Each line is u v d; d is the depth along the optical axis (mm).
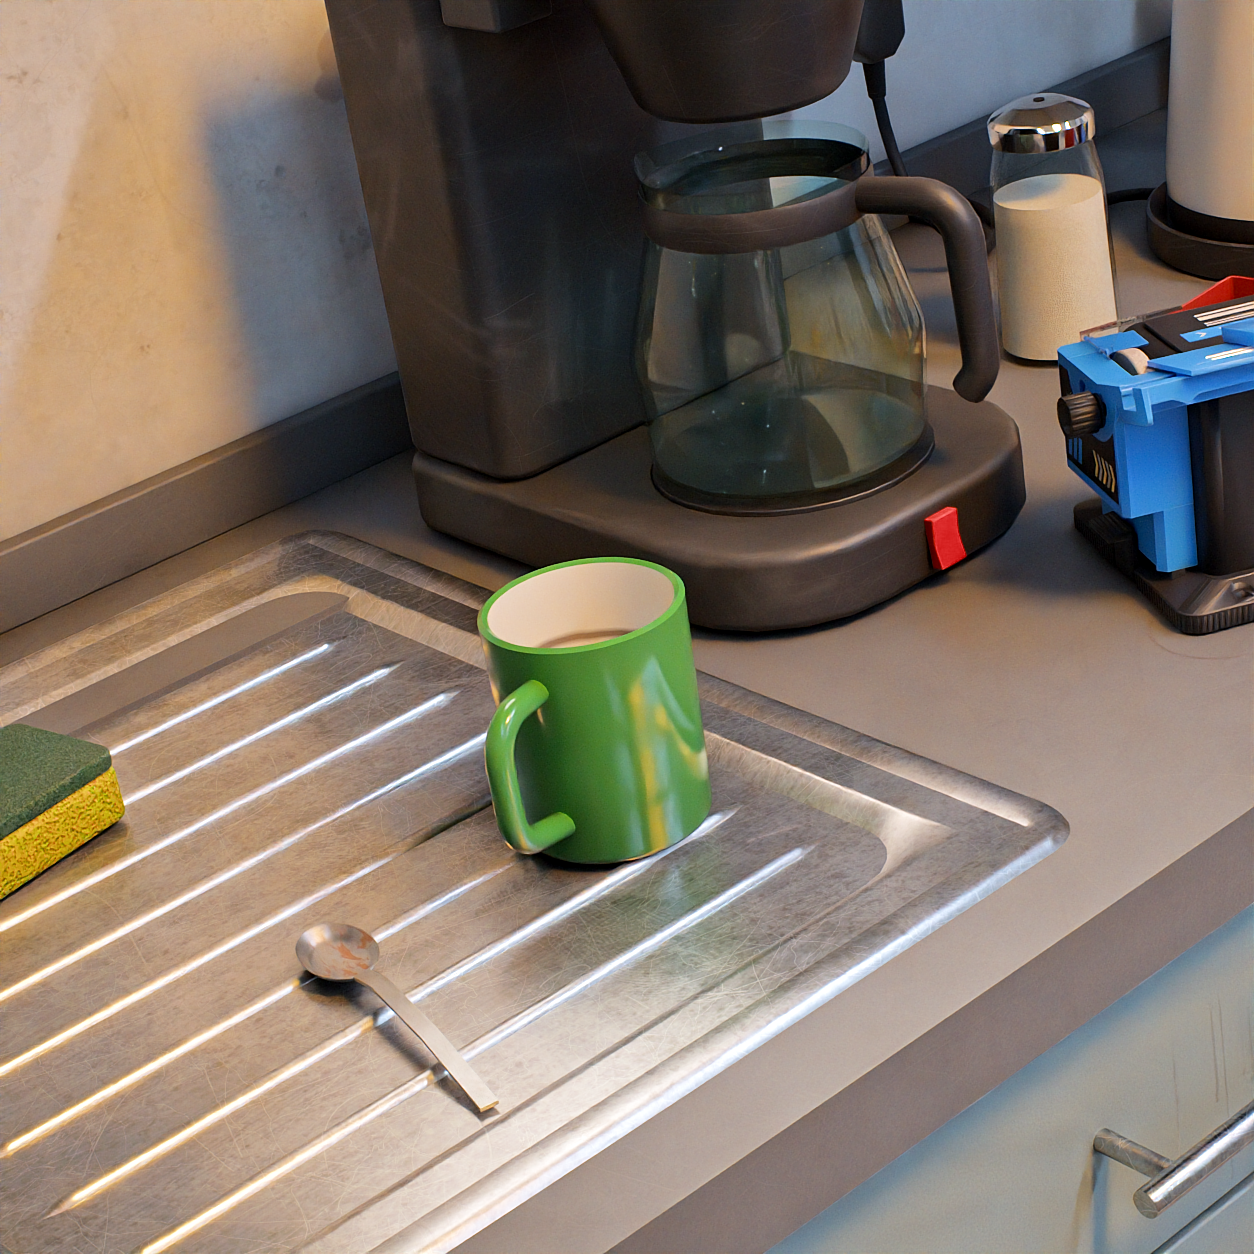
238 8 1368
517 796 1026
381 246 1308
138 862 1134
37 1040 1020
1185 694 1122
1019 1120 1023
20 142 1308
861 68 1657
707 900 1038
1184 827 1033
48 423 1353
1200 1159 1033
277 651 1293
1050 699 1135
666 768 1060
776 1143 904
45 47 1304
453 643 1266
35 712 1264
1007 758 1097
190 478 1395
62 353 1349
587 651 1027
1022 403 1416
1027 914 996
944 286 1585
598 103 1281
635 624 1101
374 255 1457
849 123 1662
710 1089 930
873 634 1210
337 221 1436
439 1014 1002
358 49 1257
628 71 1186
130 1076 992
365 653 1277
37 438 1351
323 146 1420
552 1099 934
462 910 1063
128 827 1162
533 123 1259
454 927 1053
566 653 1028
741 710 1160
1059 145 1402
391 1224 887
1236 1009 1100
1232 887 1042
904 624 1214
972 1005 955
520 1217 884
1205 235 1537
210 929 1078
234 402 1421
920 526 1225
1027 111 1408
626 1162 901
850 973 974
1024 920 993
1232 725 1094
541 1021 988
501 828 1031
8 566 1338
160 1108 975
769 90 1166
